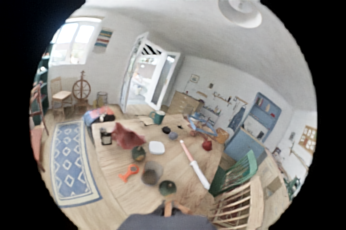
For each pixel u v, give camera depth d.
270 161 0.909
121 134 0.377
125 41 1.338
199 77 2.736
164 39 1.973
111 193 0.514
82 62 0.944
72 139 0.661
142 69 4.513
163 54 2.491
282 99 1.068
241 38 0.727
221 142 0.801
